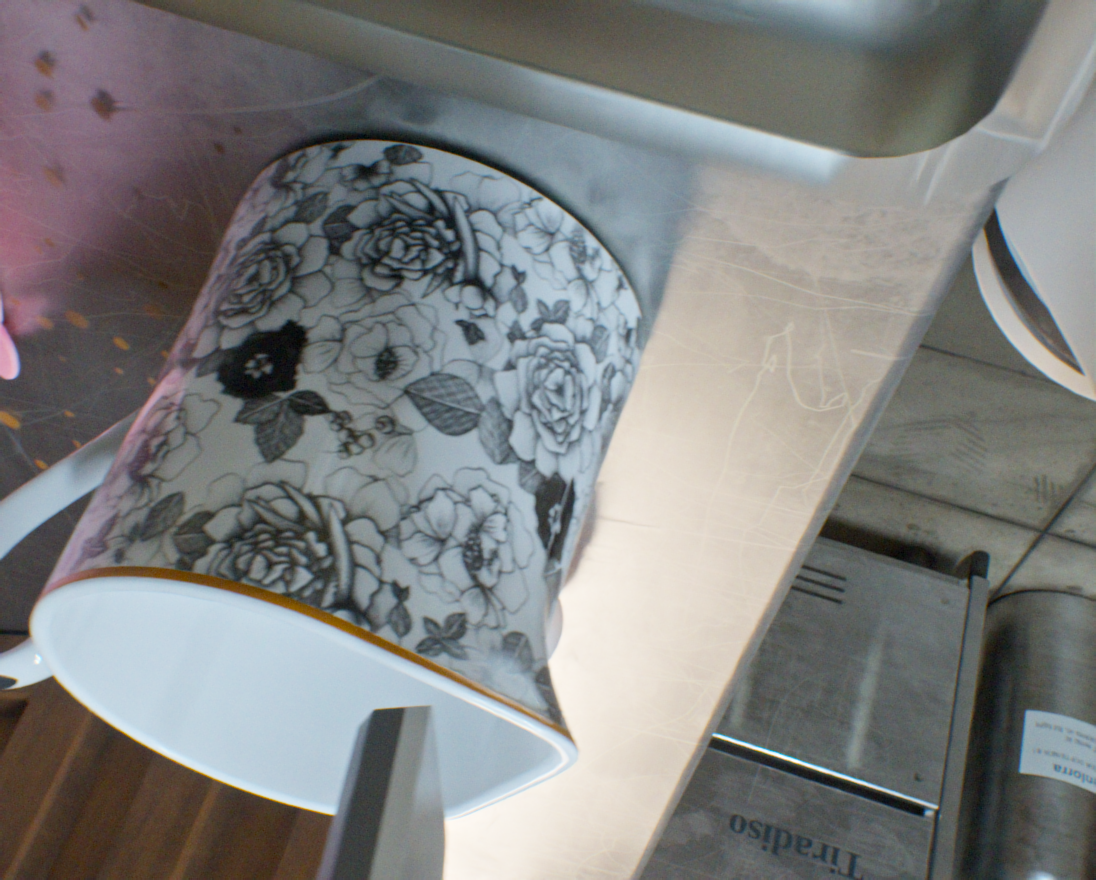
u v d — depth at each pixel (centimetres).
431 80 22.0
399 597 22.3
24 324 34.7
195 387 24.3
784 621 175.0
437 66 21.8
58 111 28.5
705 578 35.3
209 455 23.1
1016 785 174.1
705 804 162.7
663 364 29.4
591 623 38.6
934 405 165.8
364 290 24.6
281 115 26.8
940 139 20.5
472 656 22.5
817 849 161.5
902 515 183.5
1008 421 164.6
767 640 173.5
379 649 21.8
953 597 178.9
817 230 25.4
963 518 180.6
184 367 24.9
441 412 23.8
